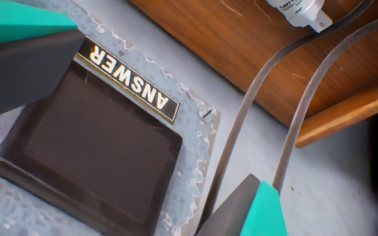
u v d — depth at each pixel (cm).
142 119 18.2
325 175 47.3
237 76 42.1
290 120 44.6
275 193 6.4
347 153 51.7
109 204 15.7
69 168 15.3
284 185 42.6
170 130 18.8
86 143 16.1
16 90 6.0
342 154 50.9
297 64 39.5
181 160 19.5
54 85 7.1
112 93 17.8
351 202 48.2
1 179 14.5
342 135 52.6
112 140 16.8
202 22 38.6
